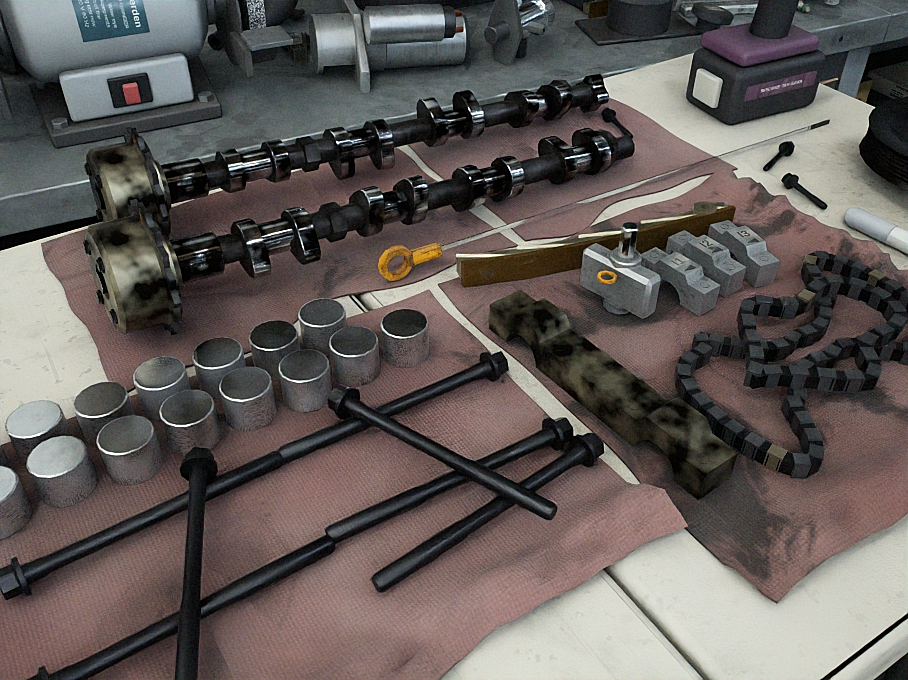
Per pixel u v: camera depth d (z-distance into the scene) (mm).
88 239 571
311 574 459
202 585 453
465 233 712
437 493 491
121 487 504
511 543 474
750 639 433
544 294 648
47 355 596
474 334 615
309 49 1196
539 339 570
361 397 562
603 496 497
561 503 496
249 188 766
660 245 691
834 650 428
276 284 656
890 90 2361
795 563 459
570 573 450
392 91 1092
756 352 559
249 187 767
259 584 443
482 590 437
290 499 498
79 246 695
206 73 1093
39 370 584
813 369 549
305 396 543
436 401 560
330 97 1078
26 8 896
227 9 1014
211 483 491
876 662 434
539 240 707
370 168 794
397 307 636
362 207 655
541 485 494
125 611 441
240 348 559
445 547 462
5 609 441
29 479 509
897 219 734
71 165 943
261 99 1073
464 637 427
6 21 909
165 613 441
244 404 524
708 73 858
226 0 1005
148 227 558
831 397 564
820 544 463
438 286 658
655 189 767
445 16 1058
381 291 653
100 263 548
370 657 414
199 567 438
